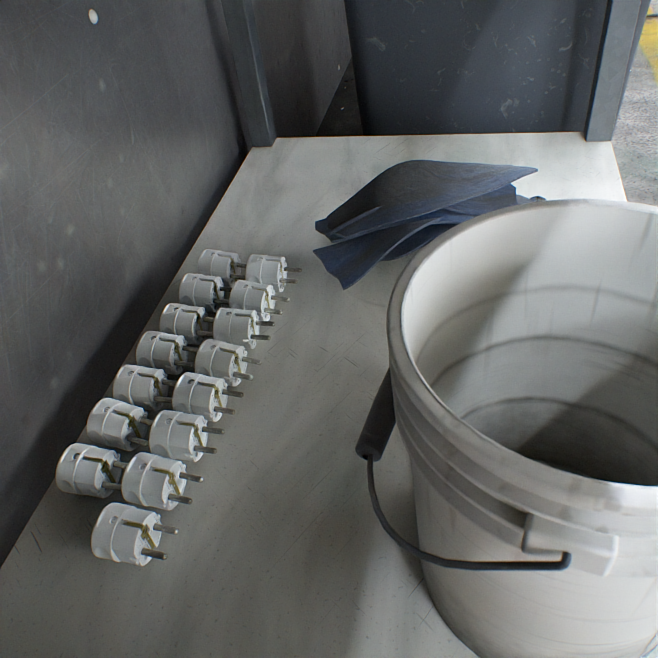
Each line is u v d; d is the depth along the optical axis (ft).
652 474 1.555
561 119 3.575
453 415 0.903
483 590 1.196
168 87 2.773
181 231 2.975
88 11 2.184
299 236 2.874
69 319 2.175
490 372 1.572
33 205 1.966
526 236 1.308
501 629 1.269
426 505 1.235
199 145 3.115
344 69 6.294
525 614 1.162
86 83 2.196
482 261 1.318
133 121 2.508
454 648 1.492
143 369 2.132
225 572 1.705
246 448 2.009
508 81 3.475
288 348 2.330
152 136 2.661
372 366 2.210
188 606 1.647
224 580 1.688
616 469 1.675
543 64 3.370
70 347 2.190
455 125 3.730
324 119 5.574
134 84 2.500
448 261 1.253
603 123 3.112
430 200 2.448
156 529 1.741
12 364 1.913
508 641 1.293
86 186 2.229
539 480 0.810
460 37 3.352
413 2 3.270
